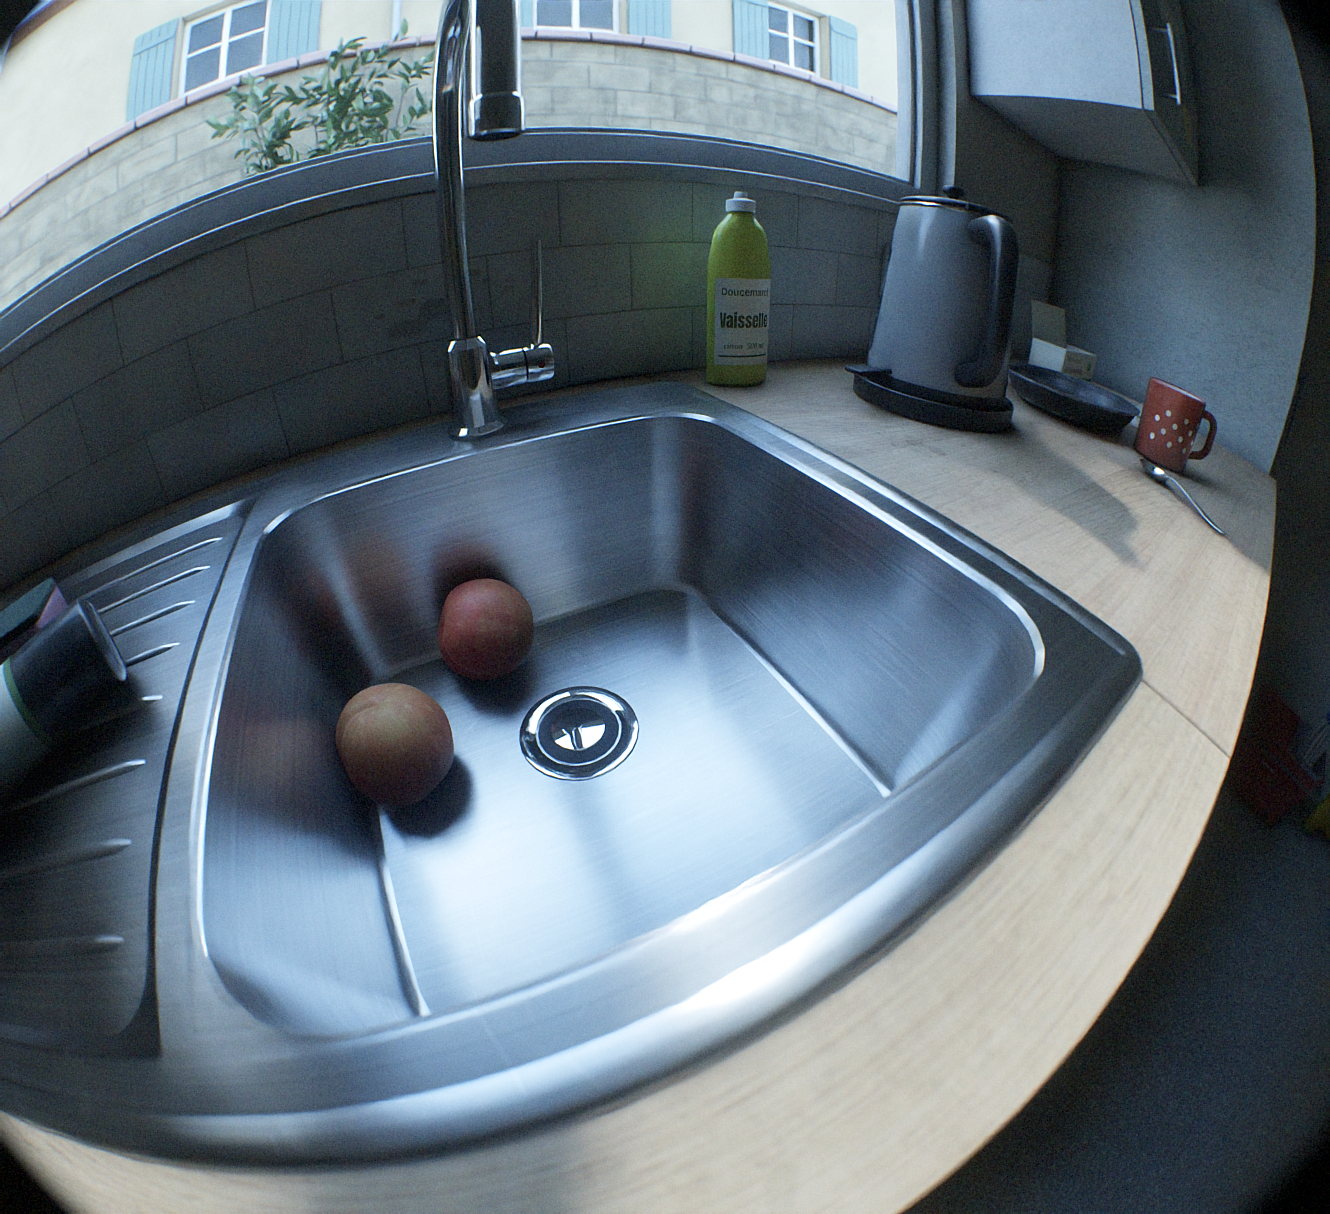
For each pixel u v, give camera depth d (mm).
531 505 431
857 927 115
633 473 462
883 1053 89
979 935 111
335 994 152
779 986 104
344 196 315
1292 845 670
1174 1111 312
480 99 148
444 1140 68
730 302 466
